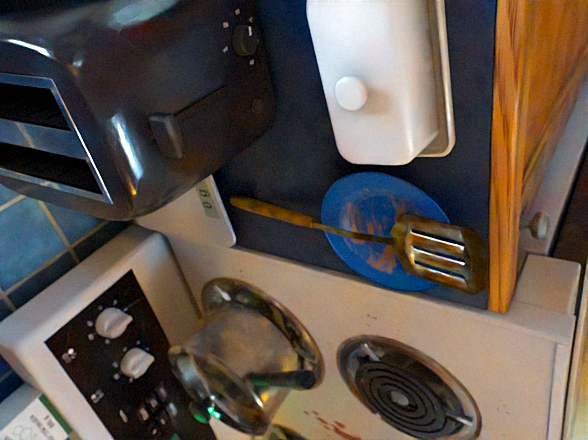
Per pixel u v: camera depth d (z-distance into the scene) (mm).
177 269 826
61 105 351
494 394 577
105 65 336
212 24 401
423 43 363
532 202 622
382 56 344
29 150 492
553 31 579
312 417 882
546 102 634
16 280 691
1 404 681
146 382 808
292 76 468
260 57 454
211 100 410
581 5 716
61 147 386
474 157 415
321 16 352
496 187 421
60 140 381
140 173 374
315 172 524
